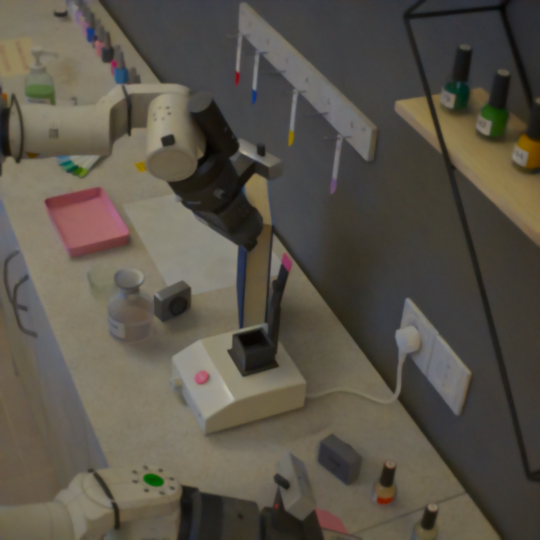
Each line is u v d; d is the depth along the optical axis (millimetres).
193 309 1612
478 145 999
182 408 1435
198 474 1337
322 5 1441
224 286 1662
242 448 1379
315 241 1659
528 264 1112
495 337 975
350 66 1405
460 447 1349
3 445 2319
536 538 1209
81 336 1545
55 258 1700
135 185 1893
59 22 2490
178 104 1224
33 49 1897
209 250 1739
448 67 1173
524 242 1110
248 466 1354
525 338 1149
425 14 998
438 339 1330
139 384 1469
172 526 995
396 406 1460
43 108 1206
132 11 2373
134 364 1502
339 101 1436
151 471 1020
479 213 1184
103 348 1526
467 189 1197
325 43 1461
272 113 1708
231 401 1369
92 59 2321
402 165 1332
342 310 1618
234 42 1798
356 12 1351
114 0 2507
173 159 1195
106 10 2603
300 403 1432
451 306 1294
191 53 2033
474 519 1295
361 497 1319
